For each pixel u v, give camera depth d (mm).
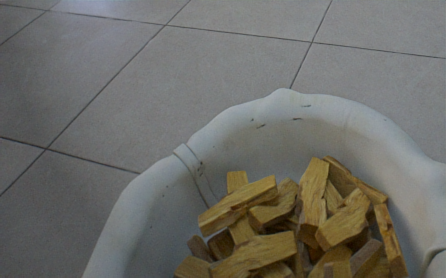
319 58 937
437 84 843
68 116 844
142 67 959
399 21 1031
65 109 862
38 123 833
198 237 526
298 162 613
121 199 496
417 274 466
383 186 552
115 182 707
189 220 542
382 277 468
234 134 578
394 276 430
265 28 1049
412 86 844
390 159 535
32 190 703
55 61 1000
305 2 1137
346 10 1089
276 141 602
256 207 517
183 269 481
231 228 505
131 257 445
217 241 513
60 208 671
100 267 422
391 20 1037
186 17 1119
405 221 516
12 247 626
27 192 700
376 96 828
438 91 827
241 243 481
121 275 422
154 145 769
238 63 944
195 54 984
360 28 1019
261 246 485
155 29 1083
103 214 658
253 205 517
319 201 517
